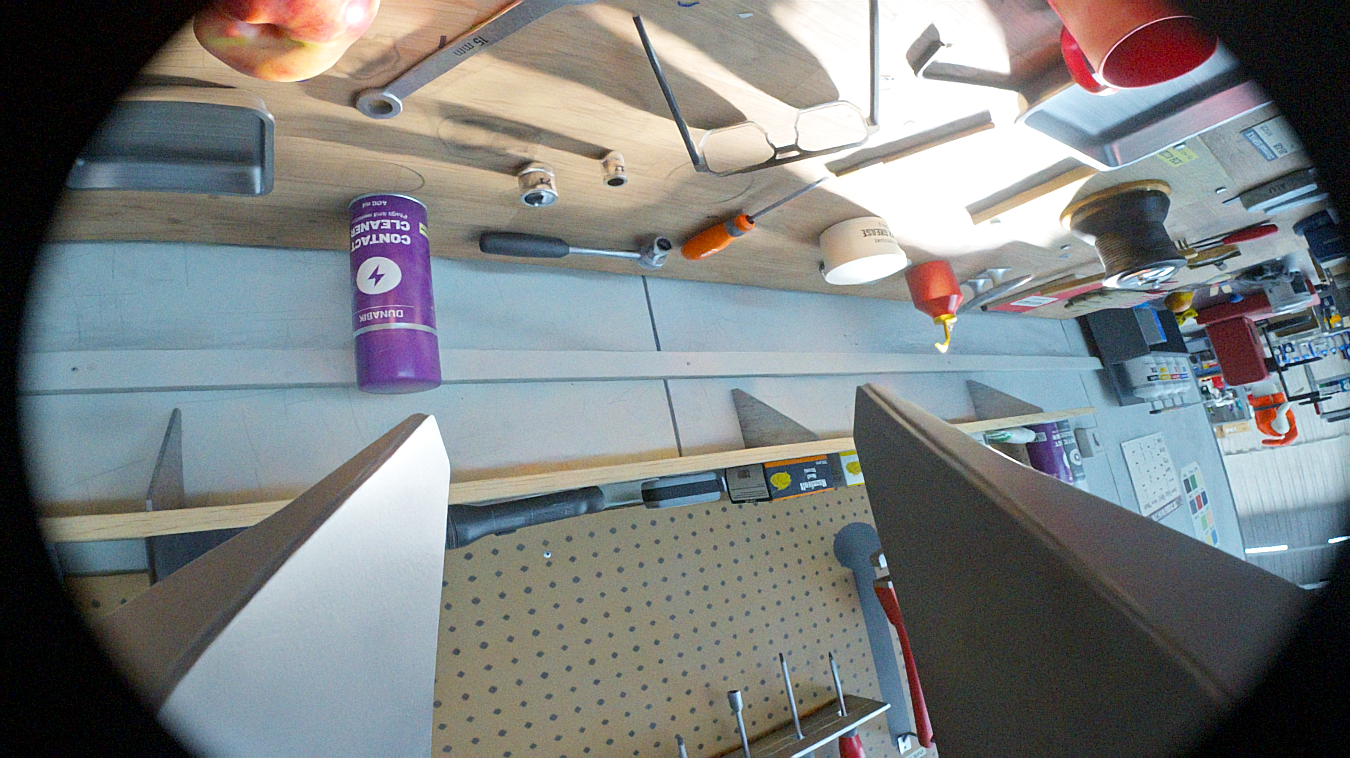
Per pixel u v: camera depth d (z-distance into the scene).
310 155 0.396
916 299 0.880
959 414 1.095
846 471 0.702
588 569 0.585
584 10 0.309
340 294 0.553
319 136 0.377
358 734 0.053
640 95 0.397
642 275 0.776
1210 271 1.167
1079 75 0.352
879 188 0.598
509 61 0.342
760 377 0.834
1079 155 0.506
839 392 0.920
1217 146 0.561
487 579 0.528
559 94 0.382
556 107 0.396
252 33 0.211
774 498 0.624
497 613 0.523
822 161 0.527
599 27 0.325
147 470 0.422
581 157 0.466
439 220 0.531
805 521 0.766
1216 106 0.448
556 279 0.697
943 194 0.632
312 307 0.535
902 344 1.060
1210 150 0.564
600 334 0.707
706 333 0.803
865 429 0.083
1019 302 1.176
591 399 0.673
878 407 0.077
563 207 0.545
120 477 0.408
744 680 0.641
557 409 0.645
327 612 0.053
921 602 0.070
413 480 0.074
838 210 0.640
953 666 0.063
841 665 0.724
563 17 0.312
